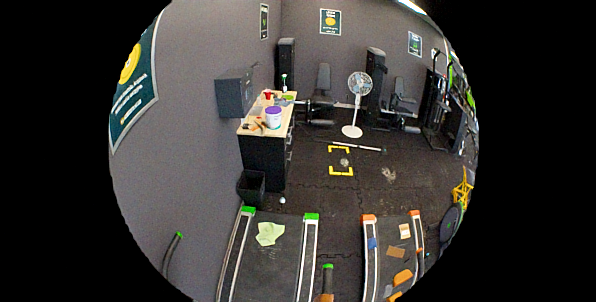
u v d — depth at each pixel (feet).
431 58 10.448
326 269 2.203
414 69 11.628
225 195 5.570
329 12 10.373
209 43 3.624
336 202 7.594
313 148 10.455
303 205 7.502
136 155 1.878
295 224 6.061
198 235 3.704
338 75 13.207
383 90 13.296
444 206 6.453
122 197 1.305
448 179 7.958
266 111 6.085
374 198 7.646
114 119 1.160
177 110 2.985
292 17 10.951
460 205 3.886
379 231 5.601
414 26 9.191
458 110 9.017
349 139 11.170
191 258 3.115
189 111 3.420
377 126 12.481
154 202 2.269
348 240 6.107
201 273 3.344
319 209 7.334
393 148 10.509
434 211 6.428
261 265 4.746
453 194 6.883
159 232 2.207
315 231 5.776
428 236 5.374
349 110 14.209
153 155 2.351
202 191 4.127
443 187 7.548
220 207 5.167
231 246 5.164
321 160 9.689
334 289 4.449
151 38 1.542
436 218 6.038
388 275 3.993
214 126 4.664
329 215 7.085
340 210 7.258
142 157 2.042
